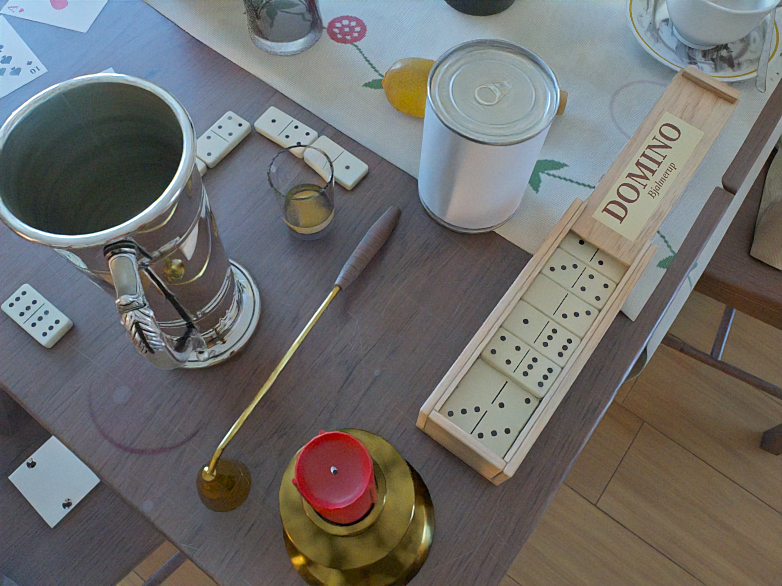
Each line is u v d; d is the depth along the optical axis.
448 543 0.372
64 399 0.401
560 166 0.482
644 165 0.431
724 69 0.509
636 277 0.394
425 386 0.410
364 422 0.400
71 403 0.401
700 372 1.211
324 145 0.476
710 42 0.501
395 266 0.445
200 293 0.338
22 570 0.633
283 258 0.446
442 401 0.360
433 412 0.357
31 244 0.446
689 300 1.273
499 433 0.377
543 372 0.384
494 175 0.386
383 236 0.435
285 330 0.424
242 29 0.533
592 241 0.407
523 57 0.385
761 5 0.501
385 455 0.232
